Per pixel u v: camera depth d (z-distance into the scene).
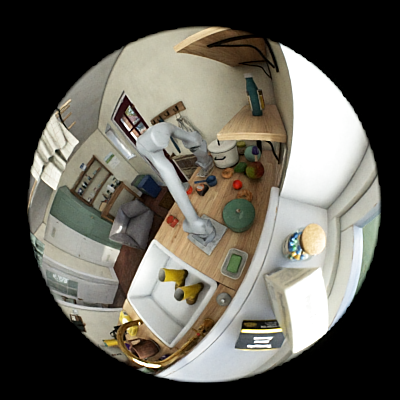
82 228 1.193
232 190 0.605
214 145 0.635
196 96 0.511
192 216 0.369
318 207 0.197
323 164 0.112
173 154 1.270
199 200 0.662
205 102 0.542
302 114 0.076
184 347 0.130
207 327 0.223
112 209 2.221
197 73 0.328
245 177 0.618
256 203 0.505
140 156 1.742
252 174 0.507
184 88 0.462
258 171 0.496
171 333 0.314
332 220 0.138
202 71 0.308
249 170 0.506
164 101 0.604
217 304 0.320
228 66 0.236
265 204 0.481
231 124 0.294
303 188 0.195
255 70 0.203
